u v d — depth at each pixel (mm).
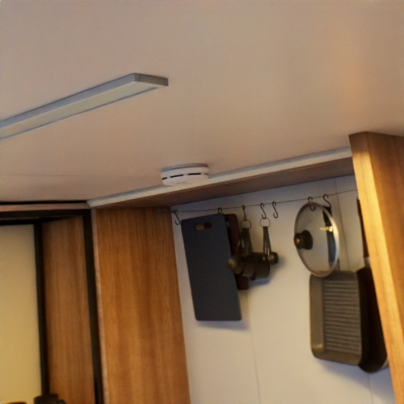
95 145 1260
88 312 2241
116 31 649
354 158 1462
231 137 1342
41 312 2370
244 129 1268
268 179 1949
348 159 1682
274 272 2225
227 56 775
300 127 1315
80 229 2324
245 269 2146
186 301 2457
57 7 573
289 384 2132
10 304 2318
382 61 877
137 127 1133
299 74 896
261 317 2235
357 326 1896
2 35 625
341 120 1288
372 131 1472
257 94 987
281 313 2186
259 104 1058
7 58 694
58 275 2369
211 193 2207
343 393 2008
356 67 893
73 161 1423
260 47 754
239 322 2290
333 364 2042
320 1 629
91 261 2243
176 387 2347
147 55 737
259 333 2231
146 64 771
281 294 2196
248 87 937
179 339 2418
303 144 1552
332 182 2127
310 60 832
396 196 1487
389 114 1281
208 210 2351
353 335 1907
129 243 2362
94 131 1126
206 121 1148
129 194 2159
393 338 1352
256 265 2153
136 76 800
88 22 616
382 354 1848
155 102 965
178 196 2180
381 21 710
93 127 1092
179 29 664
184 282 2475
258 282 2261
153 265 2420
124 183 1933
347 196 2086
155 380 2286
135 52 721
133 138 1232
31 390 2291
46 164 1422
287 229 2214
